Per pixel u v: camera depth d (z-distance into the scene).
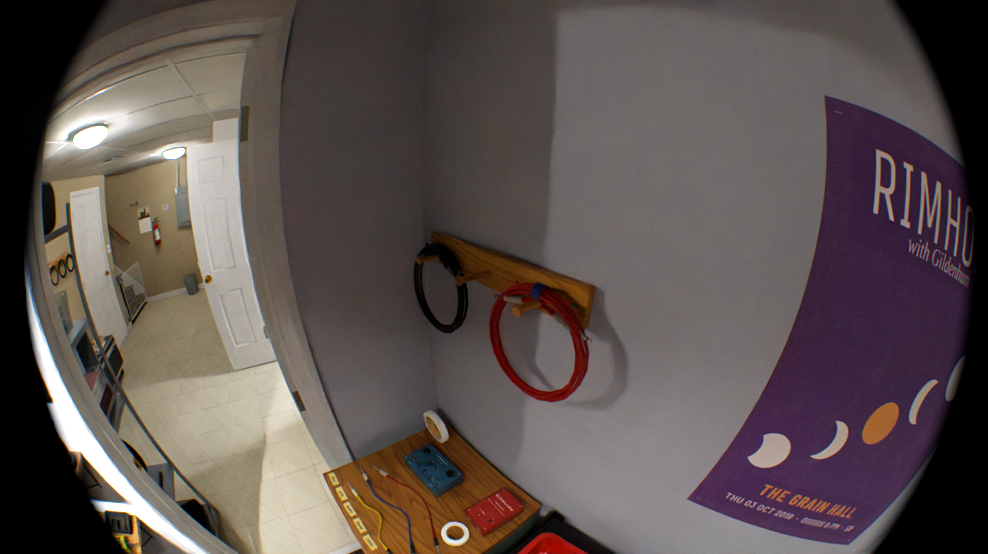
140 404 0.952
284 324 0.538
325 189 0.553
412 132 0.657
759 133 0.216
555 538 0.441
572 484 0.525
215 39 0.292
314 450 1.437
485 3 0.445
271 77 0.383
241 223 1.791
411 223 0.725
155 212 2.407
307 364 0.587
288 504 0.990
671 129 0.293
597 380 0.442
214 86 0.871
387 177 0.648
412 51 0.583
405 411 0.855
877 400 0.102
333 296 0.623
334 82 0.491
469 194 0.589
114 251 1.765
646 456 0.385
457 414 0.841
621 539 0.436
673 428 0.347
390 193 0.664
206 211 1.539
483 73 0.493
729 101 0.231
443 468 0.670
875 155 0.104
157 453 0.711
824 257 0.181
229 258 1.766
